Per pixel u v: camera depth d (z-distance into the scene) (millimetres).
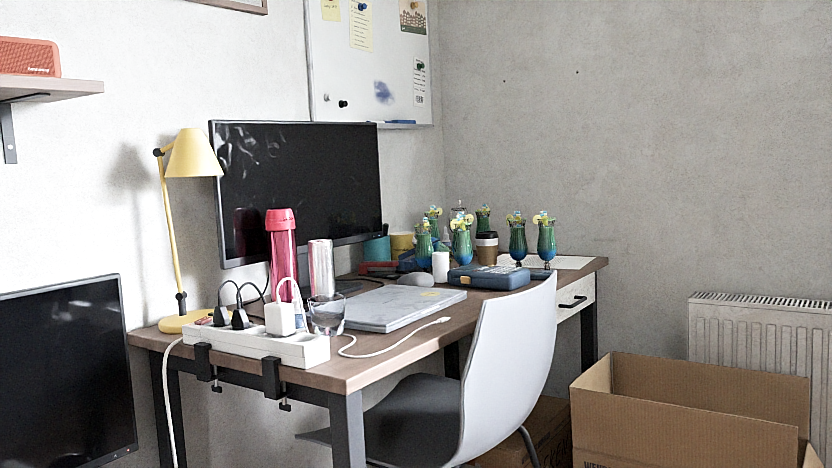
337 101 1810
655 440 1460
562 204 2054
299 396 1085
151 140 1357
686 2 1771
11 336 1005
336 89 1805
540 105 2055
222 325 1165
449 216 2308
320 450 1811
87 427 1108
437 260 1653
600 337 2036
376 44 1944
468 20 2165
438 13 2229
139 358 1349
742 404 1639
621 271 1971
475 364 1161
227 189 1382
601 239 1994
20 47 1021
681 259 1864
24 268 1159
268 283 1634
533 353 1318
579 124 1989
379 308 1324
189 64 1427
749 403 1629
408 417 1530
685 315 1877
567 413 1942
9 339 1003
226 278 1526
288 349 1036
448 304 1386
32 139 1164
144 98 1341
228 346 1125
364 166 1730
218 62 1490
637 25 1853
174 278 1411
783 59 1656
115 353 1146
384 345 1130
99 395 1124
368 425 1485
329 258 1432
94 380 1116
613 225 1967
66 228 1218
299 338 1072
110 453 1144
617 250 1970
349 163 1683
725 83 1740
